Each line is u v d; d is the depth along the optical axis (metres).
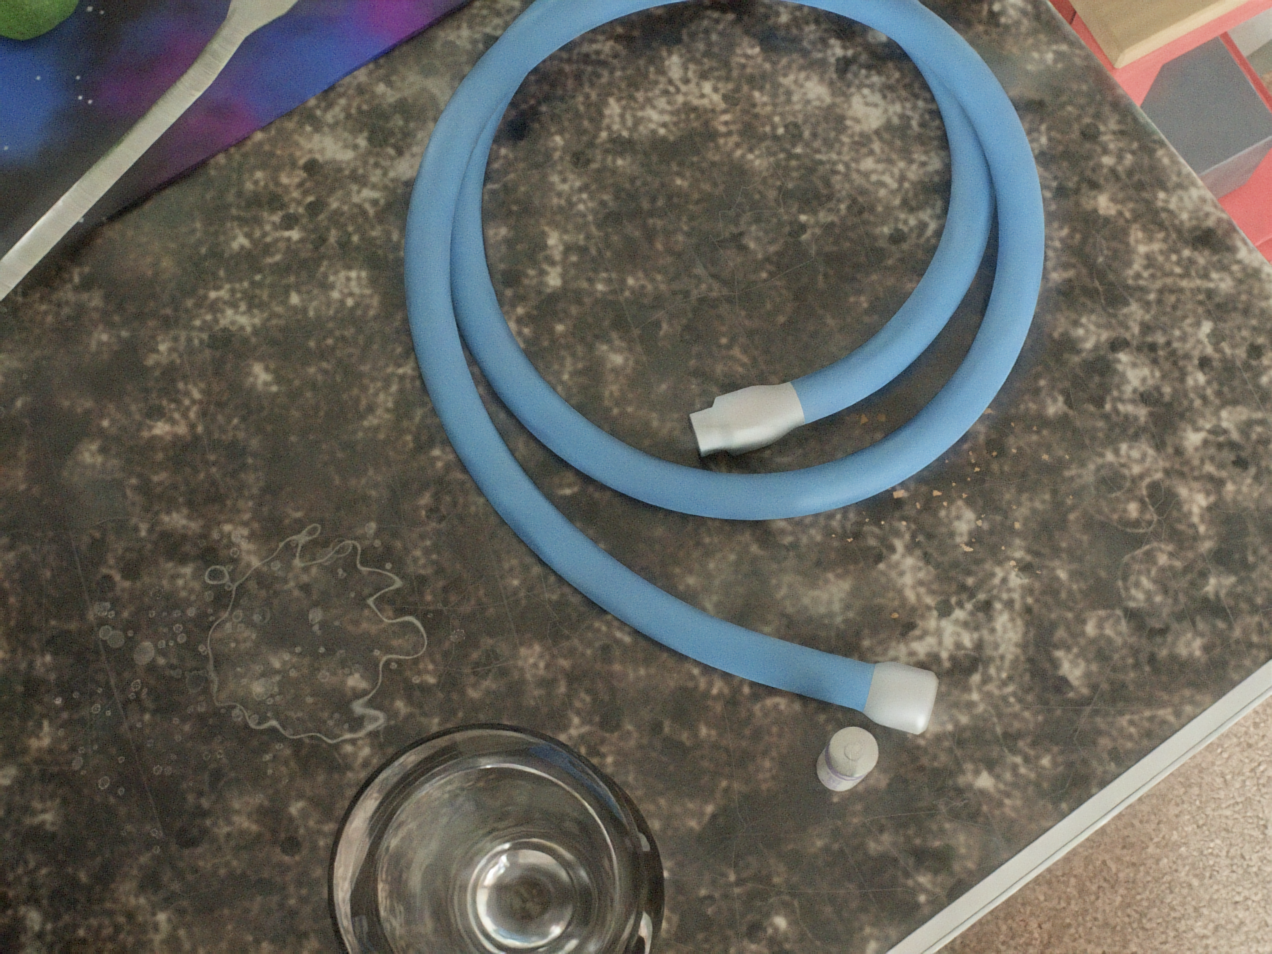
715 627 0.609
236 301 0.651
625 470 0.621
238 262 0.654
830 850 0.607
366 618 0.626
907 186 0.658
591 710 0.618
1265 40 1.656
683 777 0.613
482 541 0.631
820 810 0.610
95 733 0.618
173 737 0.618
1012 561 0.627
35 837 0.611
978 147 0.645
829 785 0.603
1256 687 0.615
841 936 0.601
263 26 0.671
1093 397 0.640
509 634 0.624
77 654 0.624
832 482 0.618
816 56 0.669
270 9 0.663
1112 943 1.483
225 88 0.666
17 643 0.625
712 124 0.664
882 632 0.623
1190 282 0.649
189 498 0.636
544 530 0.617
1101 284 0.649
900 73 0.668
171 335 0.649
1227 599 0.624
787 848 0.607
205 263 0.655
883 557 0.628
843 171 0.659
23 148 0.662
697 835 0.609
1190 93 1.375
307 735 0.617
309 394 0.643
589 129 0.664
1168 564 0.627
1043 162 0.659
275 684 0.621
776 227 0.655
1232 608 0.623
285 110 0.665
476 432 0.623
